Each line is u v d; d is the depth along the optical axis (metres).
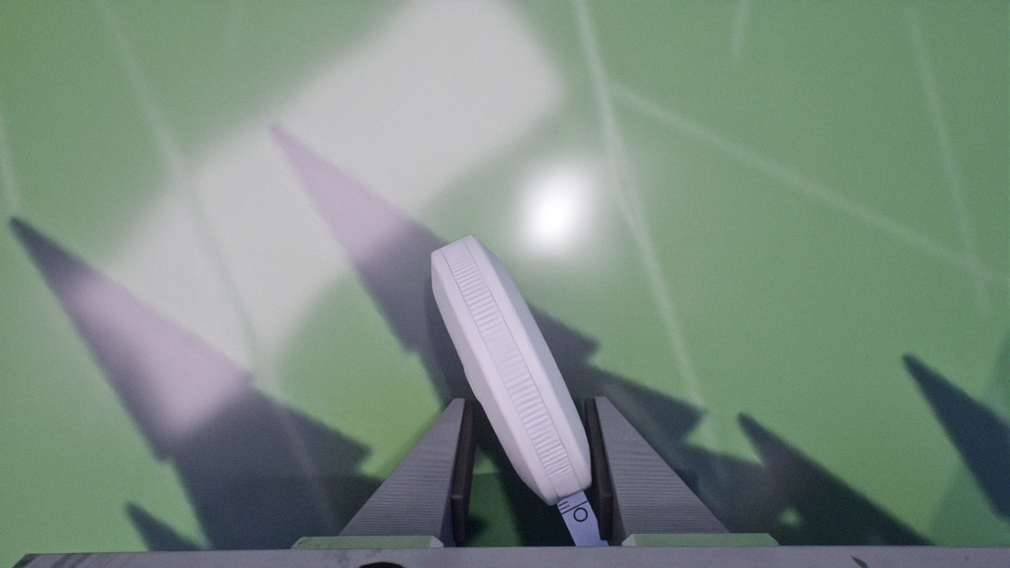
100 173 0.157
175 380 0.157
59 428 0.156
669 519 0.102
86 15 0.158
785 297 0.165
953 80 0.169
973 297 0.168
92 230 0.157
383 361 0.160
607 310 0.163
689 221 0.164
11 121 0.156
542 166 0.163
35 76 0.157
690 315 0.164
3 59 0.157
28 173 0.156
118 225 0.157
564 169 0.163
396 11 0.162
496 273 0.114
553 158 0.163
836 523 0.165
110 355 0.157
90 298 0.157
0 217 0.156
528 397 0.108
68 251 0.157
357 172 0.160
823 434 0.165
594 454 0.124
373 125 0.161
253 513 0.157
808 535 0.164
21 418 0.155
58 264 0.156
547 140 0.163
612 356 0.163
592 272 0.163
